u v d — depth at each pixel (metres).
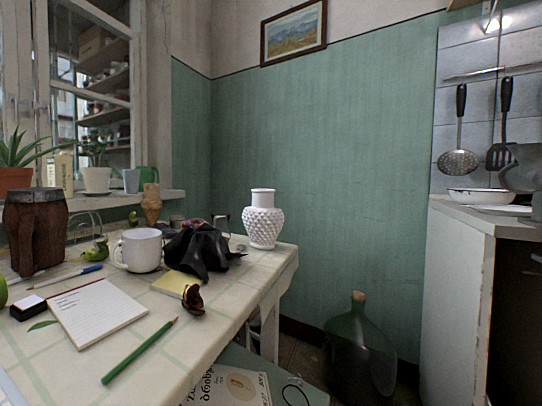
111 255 0.441
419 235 0.973
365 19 1.056
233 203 1.522
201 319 0.328
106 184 0.924
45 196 0.481
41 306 0.345
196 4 1.432
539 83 0.770
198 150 1.500
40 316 0.336
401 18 0.981
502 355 0.716
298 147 1.257
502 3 0.816
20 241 0.434
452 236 0.698
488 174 0.845
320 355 1.184
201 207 1.550
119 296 0.379
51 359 0.258
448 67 0.896
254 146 1.415
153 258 0.468
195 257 0.443
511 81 0.773
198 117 1.488
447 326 0.709
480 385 0.538
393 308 1.036
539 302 0.581
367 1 1.049
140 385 0.227
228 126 1.522
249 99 1.422
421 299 0.978
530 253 0.617
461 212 0.643
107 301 0.364
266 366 0.607
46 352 0.269
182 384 0.230
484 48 0.839
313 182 1.218
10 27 0.853
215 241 0.485
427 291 0.917
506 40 0.808
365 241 1.090
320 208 1.203
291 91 1.268
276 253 0.595
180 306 0.360
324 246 1.198
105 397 0.215
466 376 0.580
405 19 0.973
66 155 0.815
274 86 1.324
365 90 1.066
